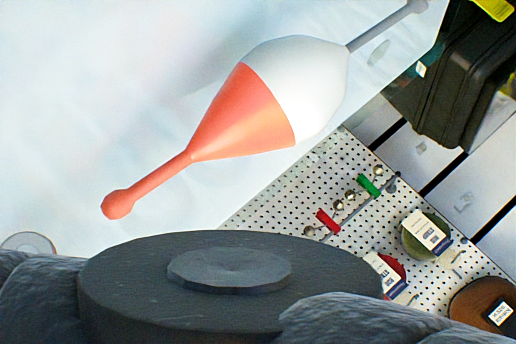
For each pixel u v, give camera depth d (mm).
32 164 258
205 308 70
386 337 65
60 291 75
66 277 76
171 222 358
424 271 1649
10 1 205
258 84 276
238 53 303
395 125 1801
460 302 1588
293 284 75
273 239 84
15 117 237
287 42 282
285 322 68
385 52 398
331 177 1713
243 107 277
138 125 287
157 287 73
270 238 85
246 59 282
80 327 73
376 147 1779
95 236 318
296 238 85
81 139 268
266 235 85
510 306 1575
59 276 76
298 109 276
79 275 75
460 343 63
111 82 259
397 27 390
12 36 214
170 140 310
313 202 1692
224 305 71
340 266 79
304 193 1696
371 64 396
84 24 232
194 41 277
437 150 1769
